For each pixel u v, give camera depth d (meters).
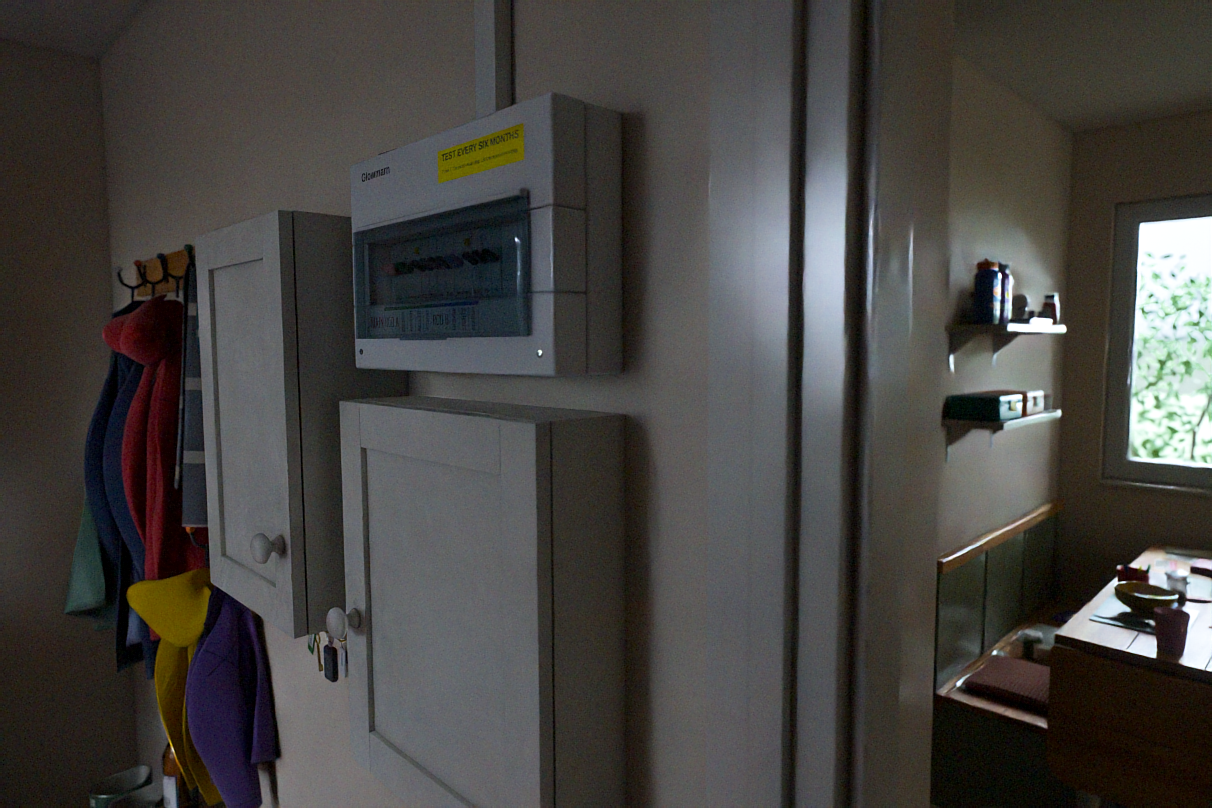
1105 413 3.092
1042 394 2.433
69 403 2.237
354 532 0.960
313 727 1.389
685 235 0.700
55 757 2.259
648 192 0.730
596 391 0.798
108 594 1.915
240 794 1.486
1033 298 2.840
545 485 0.699
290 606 0.977
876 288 0.534
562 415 0.752
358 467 0.942
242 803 1.488
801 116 0.545
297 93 1.280
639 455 0.759
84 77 2.220
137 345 1.514
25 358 2.158
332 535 1.005
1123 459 3.064
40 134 2.155
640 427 0.755
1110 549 3.072
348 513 0.970
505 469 0.723
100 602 1.811
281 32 1.312
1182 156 2.833
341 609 0.951
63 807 2.280
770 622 0.574
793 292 0.551
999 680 2.303
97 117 2.248
